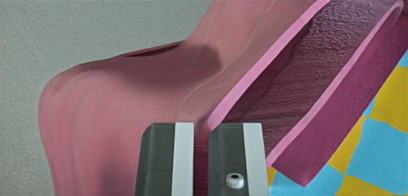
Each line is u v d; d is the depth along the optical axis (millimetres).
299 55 296
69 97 344
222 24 357
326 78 270
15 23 690
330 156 379
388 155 380
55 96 385
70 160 325
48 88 439
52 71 683
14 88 683
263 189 151
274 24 262
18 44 687
